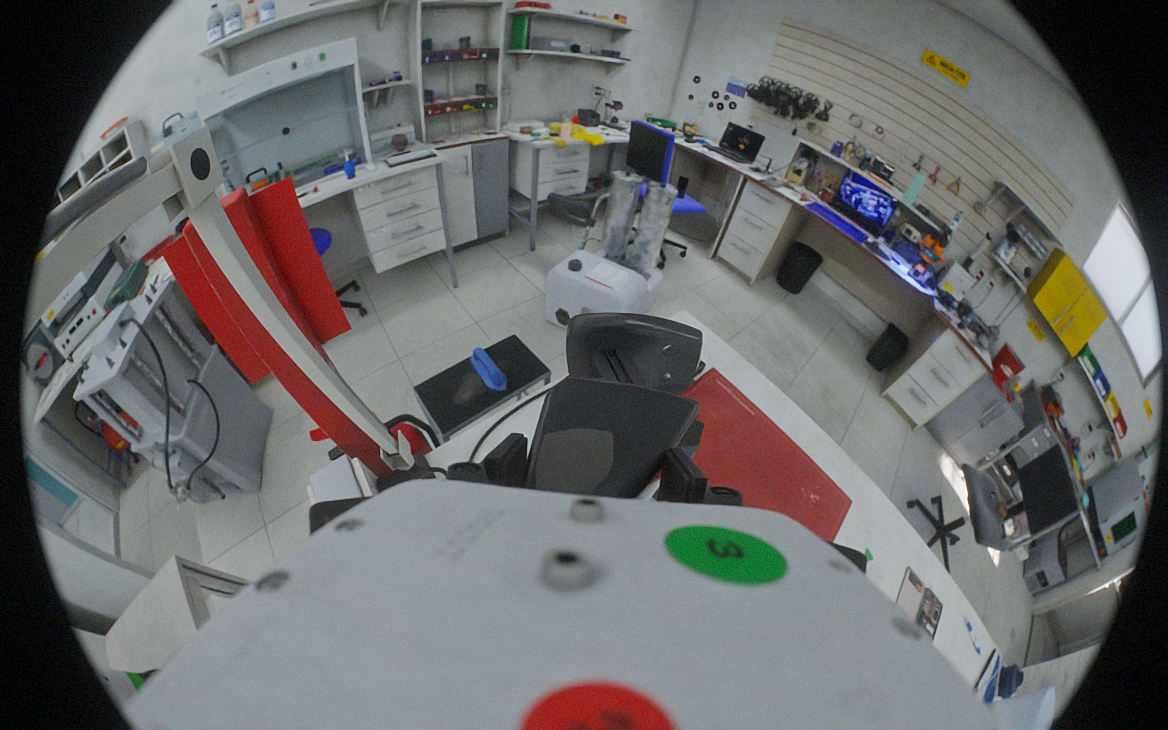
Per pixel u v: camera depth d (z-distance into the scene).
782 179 1.988
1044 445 0.884
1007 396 1.139
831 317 2.338
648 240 1.612
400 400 1.385
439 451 0.461
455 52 1.152
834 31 1.132
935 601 0.365
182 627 0.187
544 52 1.409
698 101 2.311
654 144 1.634
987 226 1.089
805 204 1.717
